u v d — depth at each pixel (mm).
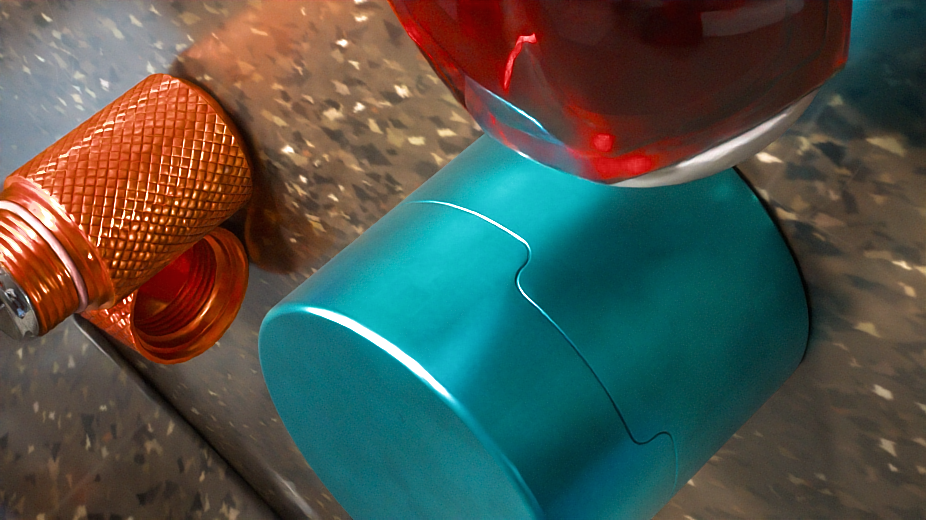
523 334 165
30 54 287
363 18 211
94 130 244
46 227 237
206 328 277
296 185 249
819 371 190
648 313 171
